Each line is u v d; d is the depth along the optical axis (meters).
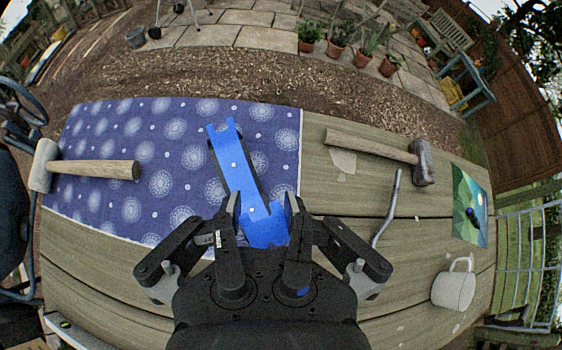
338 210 0.289
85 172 0.186
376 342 0.234
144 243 0.216
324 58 1.502
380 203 0.308
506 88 1.108
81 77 0.977
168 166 0.254
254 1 1.687
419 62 2.038
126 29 1.251
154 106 0.272
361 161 0.323
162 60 1.198
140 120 0.262
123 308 0.174
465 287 0.242
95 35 1.141
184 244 0.091
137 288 0.193
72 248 0.170
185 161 0.262
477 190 0.402
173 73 1.172
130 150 0.245
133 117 0.260
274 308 0.062
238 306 0.061
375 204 0.305
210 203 0.254
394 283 0.273
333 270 0.262
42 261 0.125
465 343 0.980
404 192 0.326
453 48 1.806
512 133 1.151
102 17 1.229
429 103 1.722
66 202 0.186
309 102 1.311
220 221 0.111
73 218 0.185
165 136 0.265
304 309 0.062
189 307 0.056
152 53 1.194
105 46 1.135
